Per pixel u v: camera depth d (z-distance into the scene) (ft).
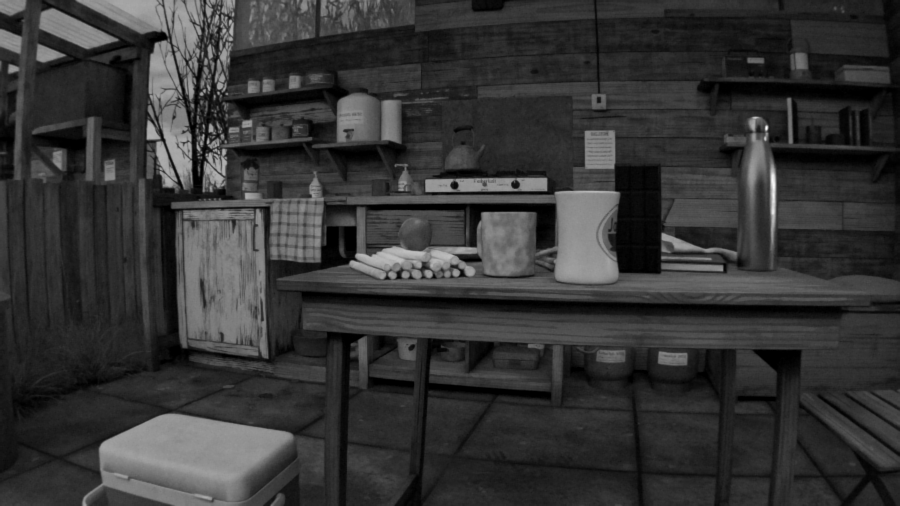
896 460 2.081
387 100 9.620
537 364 8.130
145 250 8.825
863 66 7.131
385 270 2.597
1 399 4.852
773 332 2.146
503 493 5.139
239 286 9.070
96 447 5.724
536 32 9.182
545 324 2.401
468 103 9.596
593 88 8.980
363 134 9.439
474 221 8.147
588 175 9.100
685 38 8.464
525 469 5.664
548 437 6.532
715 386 7.634
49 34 11.156
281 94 10.077
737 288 2.196
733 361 3.562
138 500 3.242
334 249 10.534
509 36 9.321
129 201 11.665
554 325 2.391
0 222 8.543
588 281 2.358
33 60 8.998
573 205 2.370
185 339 9.490
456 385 8.730
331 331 2.666
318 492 5.103
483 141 9.564
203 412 7.184
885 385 6.614
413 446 4.336
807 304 2.029
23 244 9.042
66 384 7.332
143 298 8.907
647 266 2.823
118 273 11.400
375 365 8.463
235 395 7.946
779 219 8.222
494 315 2.456
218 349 9.275
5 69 11.789
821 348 2.092
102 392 7.702
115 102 11.570
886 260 7.699
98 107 11.106
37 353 8.313
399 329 2.574
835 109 7.809
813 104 7.918
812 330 2.100
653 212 2.787
